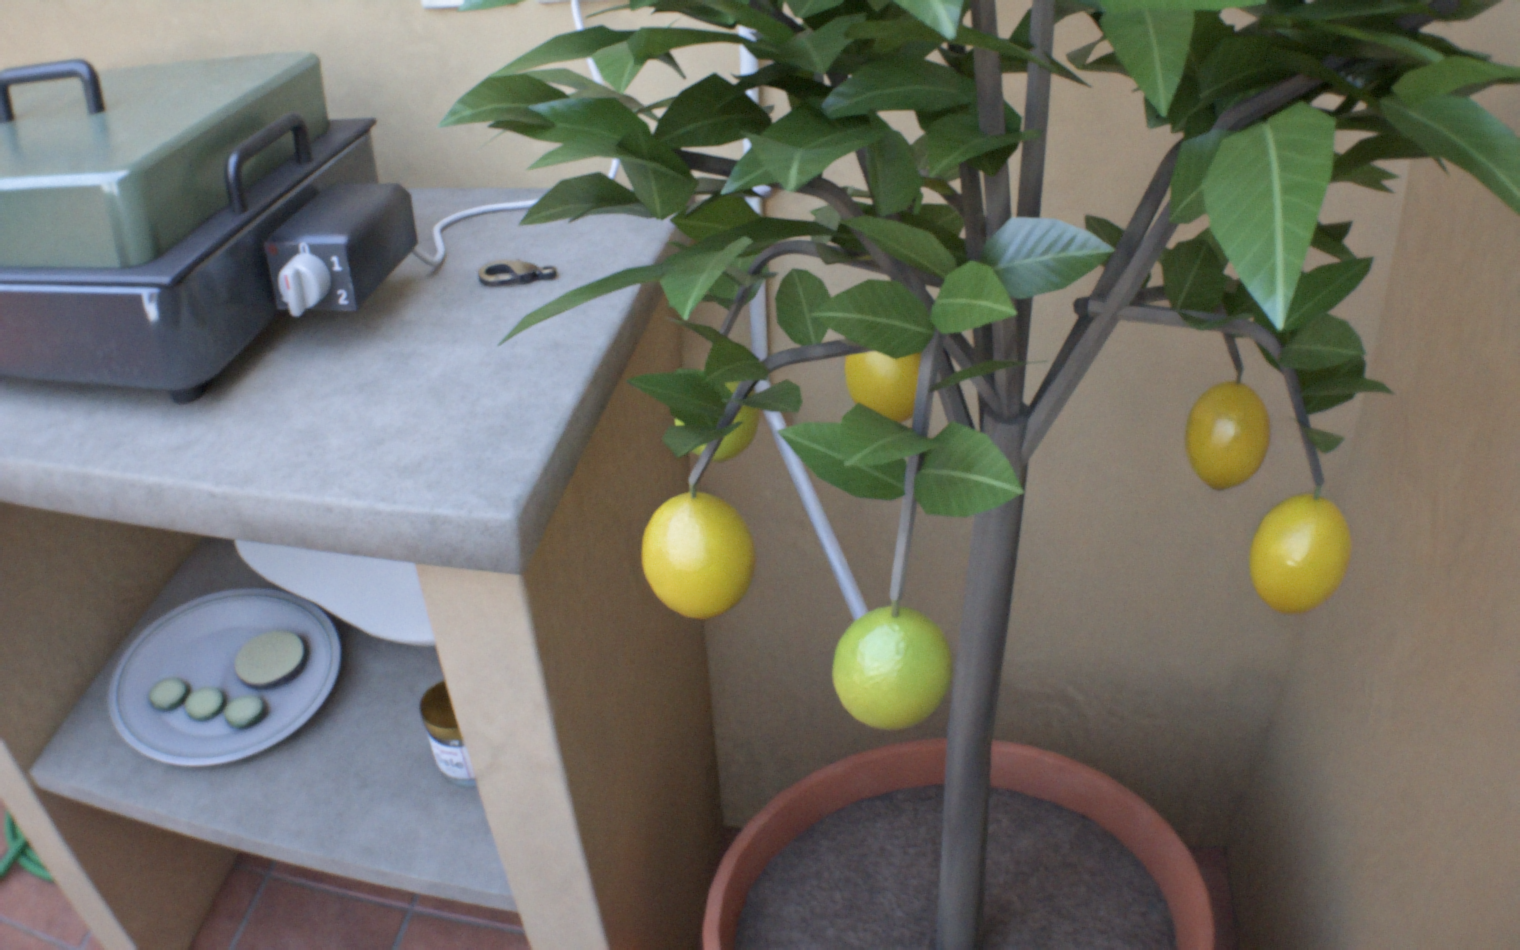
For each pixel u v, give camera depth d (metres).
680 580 0.582
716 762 1.282
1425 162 0.830
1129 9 0.335
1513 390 0.670
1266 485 1.027
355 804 0.902
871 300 0.438
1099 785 0.949
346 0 0.917
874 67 0.493
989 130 0.472
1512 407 0.670
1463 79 0.316
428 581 0.659
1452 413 0.770
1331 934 0.872
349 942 1.168
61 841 0.932
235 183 0.675
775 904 0.898
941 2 0.267
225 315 0.661
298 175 0.744
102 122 0.691
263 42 0.943
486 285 0.810
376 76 0.947
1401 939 0.723
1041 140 0.528
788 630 1.180
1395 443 0.885
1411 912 0.717
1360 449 0.971
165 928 1.085
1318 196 0.298
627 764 0.887
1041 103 0.518
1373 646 0.891
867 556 1.121
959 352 0.577
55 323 0.629
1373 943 0.775
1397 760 0.802
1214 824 1.258
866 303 0.437
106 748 0.931
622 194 0.510
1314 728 1.018
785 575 1.145
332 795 0.909
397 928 1.193
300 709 0.975
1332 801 0.935
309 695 0.993
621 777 0.869
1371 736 0.866
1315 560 0.526
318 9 0.923
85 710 0.971
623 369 0.771
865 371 0.753
